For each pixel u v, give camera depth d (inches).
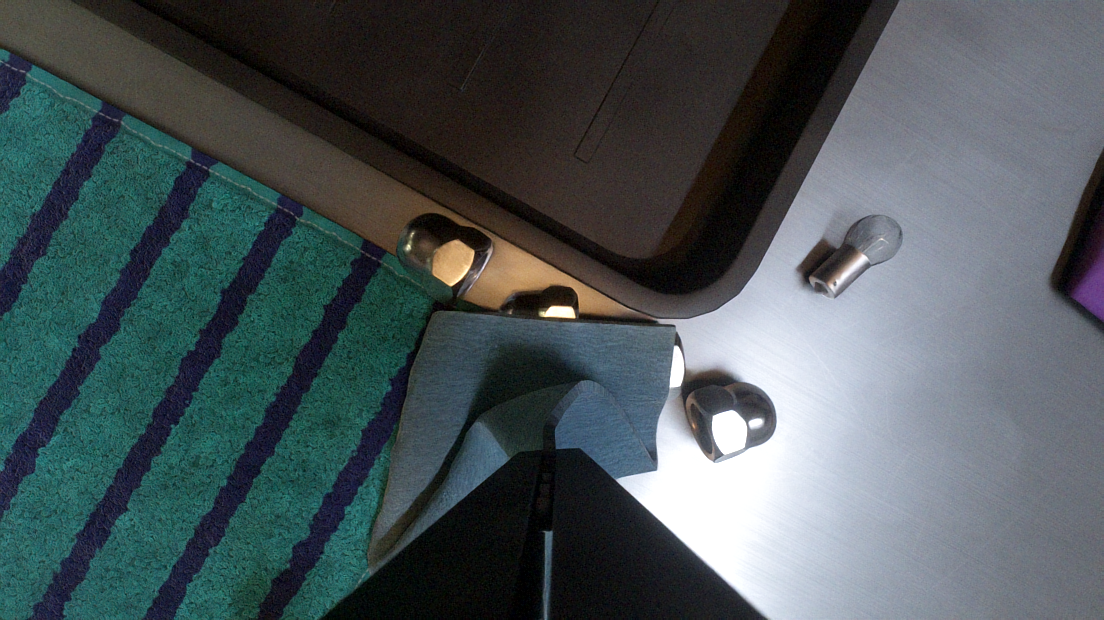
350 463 8.53
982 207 9.74
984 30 9.72
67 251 8.09
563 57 8.81
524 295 8.06
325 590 8.51
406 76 8.57
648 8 8.94
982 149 9.73
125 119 8.16
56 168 8.07
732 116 9.10
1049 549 9.94
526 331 7.60
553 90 8.80
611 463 8.22
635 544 2.35
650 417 8.66
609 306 9.09
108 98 8.28
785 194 7.53
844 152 9.47
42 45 8.18
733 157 9.07
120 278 8.17
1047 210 9.87
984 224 9.75
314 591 8.50
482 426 7.71
